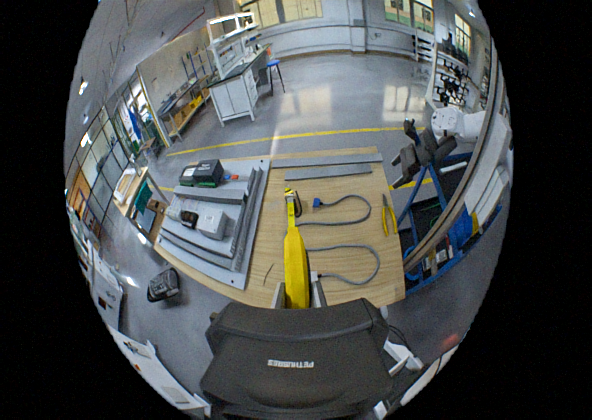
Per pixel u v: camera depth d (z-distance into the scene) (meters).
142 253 1.364
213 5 4.005
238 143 2.513
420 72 3.215
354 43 4.441
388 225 0.469
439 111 0.265
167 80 3.043
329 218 0.563
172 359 0.449
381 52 4.554
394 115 2.124
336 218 0.555
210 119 3.520
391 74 3.198
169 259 0.533
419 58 4.034
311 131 2.283
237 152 2.365
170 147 3.309
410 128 0.339
